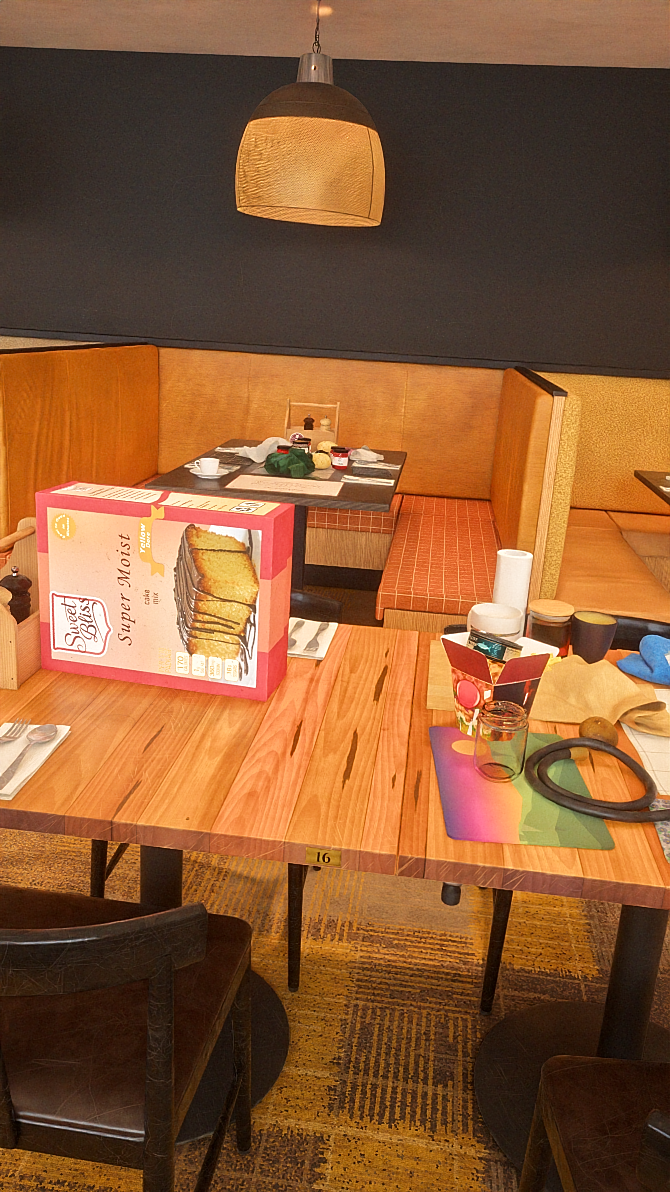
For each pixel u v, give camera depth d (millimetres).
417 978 1987
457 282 4823
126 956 957
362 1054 1775
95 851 1887
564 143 4581
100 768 1277
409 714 1514
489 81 4546
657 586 3543
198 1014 1221
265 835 1138
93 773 1262
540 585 3206
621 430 4822
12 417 3359
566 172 4616
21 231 5023
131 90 4757
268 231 4867
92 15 4163
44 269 5065
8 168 4940
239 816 1177
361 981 1968
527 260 4752
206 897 2216
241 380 4992
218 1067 1692
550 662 1417
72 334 5001
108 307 5080
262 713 1483
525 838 1160
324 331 4975
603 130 4545
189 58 4681
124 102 4777
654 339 4784
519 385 3787
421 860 1114
